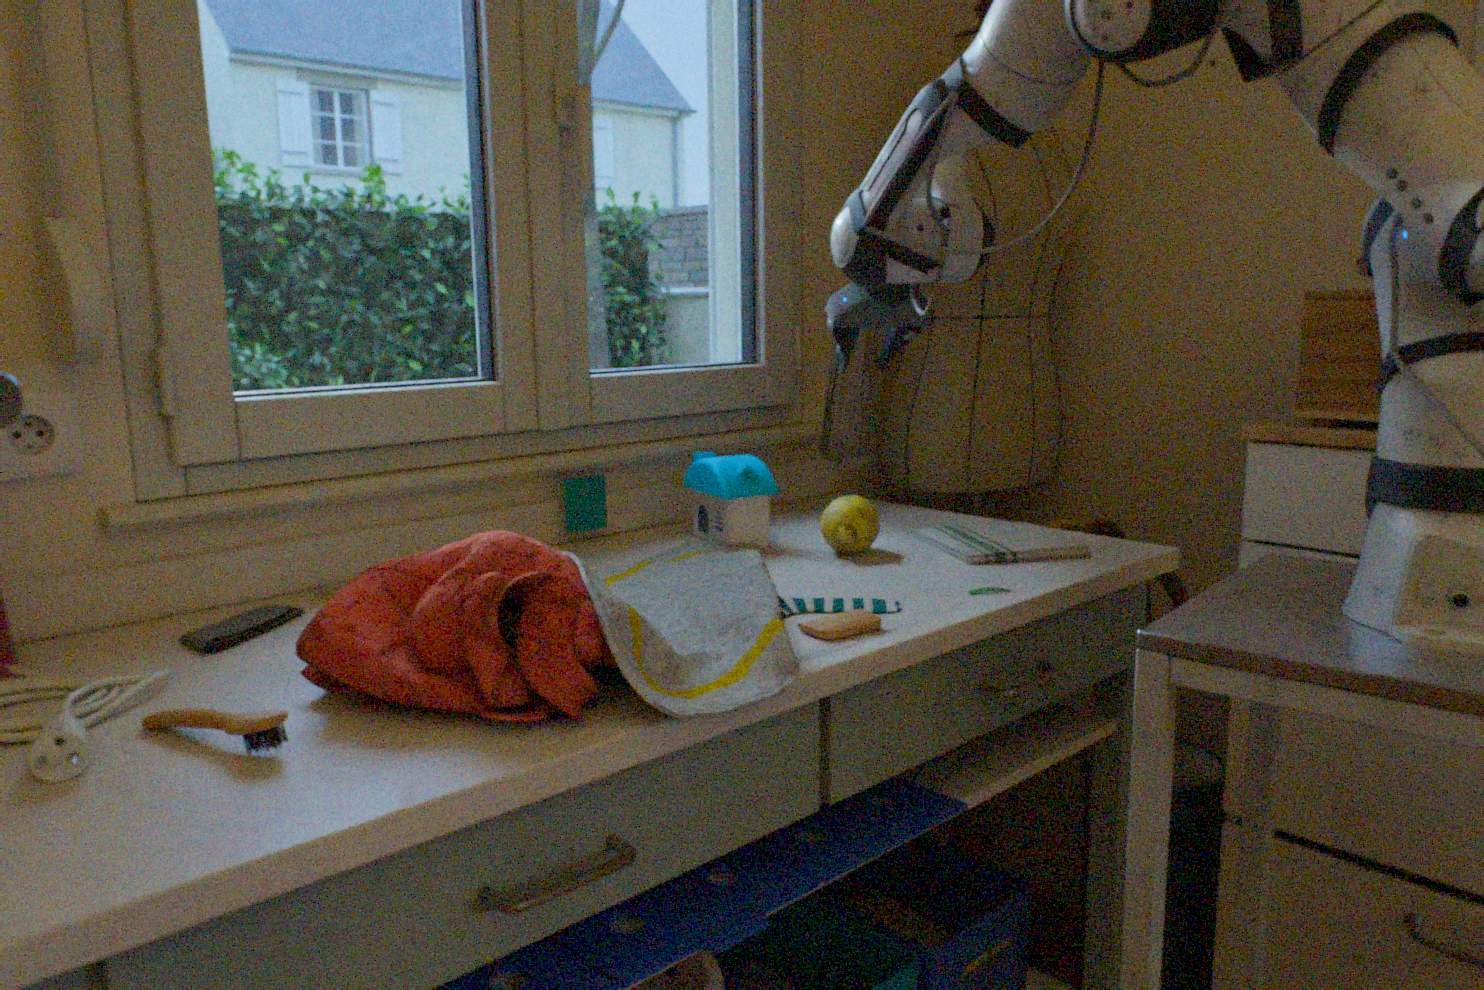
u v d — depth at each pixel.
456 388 1.367
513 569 0.916
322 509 1.288
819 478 1.829
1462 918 1.354
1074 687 1.315
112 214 1.107
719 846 0.938
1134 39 0.905
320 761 0.790
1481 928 1.340
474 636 0.835
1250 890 1.258
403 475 1.322
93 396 1.115
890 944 1.420
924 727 1.118
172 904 0.621
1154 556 1.380
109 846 0.669
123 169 1.109
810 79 1.738
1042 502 2.025
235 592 1.211
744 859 1.082
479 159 1.380
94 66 1.082
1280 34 0.862
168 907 0.620
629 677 0.834
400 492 1.325
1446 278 0.873
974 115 1.091
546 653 0.839
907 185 1.164
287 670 0.989
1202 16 0.892
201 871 0.638
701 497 1.490
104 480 1.130
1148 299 1.828
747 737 0.945
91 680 0.927
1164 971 1.721
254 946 0.673
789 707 0.951
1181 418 1.813
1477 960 1.308
